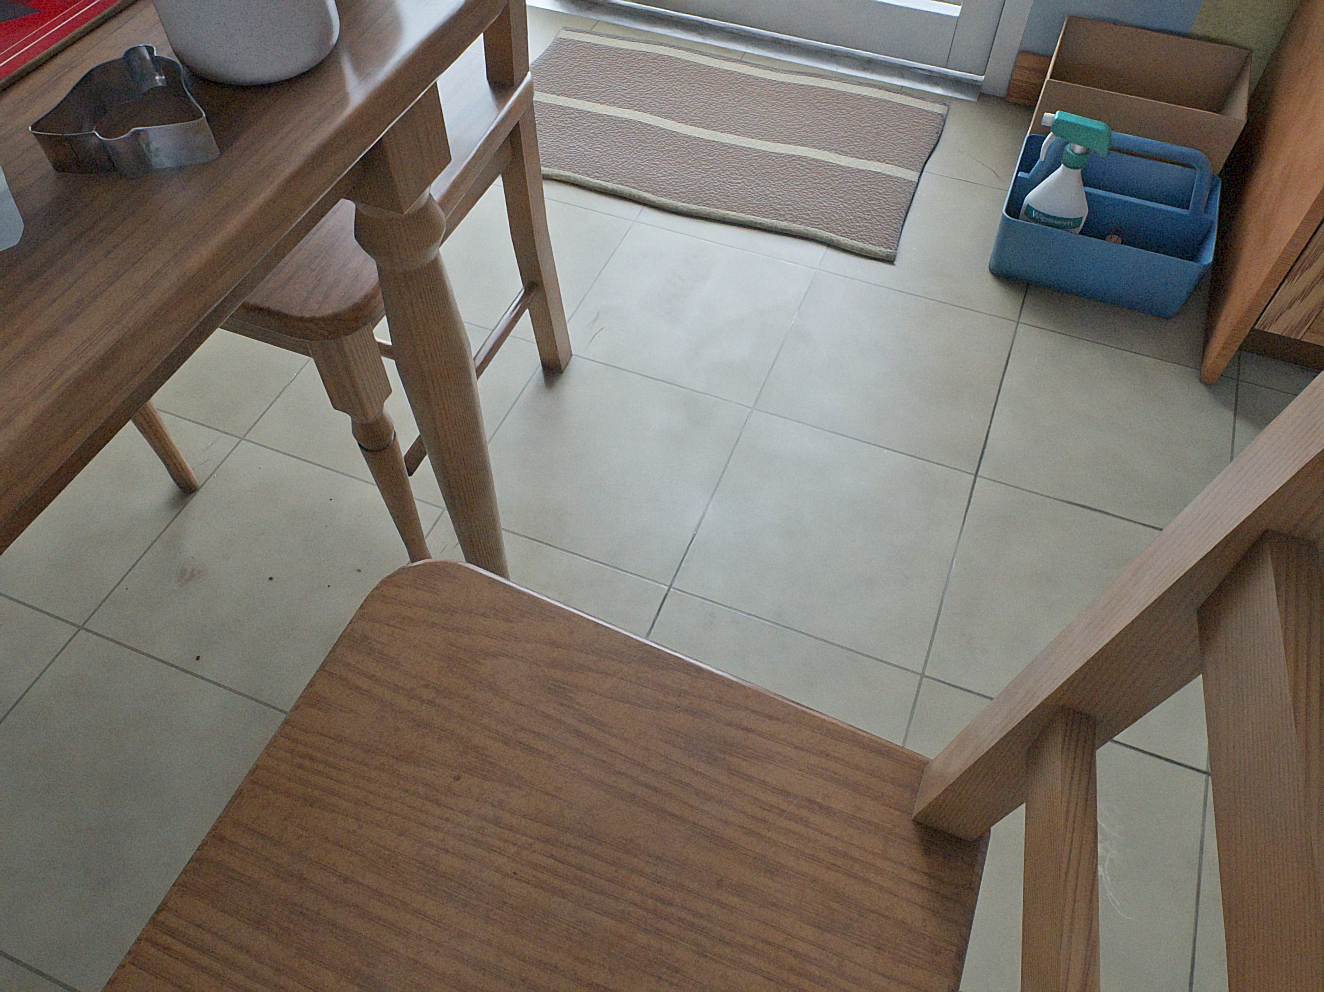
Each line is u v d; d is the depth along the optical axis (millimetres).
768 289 1492
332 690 612
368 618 643
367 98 471
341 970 518
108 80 455
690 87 1804
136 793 1029
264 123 456
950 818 544
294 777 579
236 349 1412
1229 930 278
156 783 1036
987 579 1189
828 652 1130
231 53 452
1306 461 279
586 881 544
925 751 1060
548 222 1584
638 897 539
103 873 981
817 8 1819
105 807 1021
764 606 1165
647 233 1568
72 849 995
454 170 925
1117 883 980
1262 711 283
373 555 1206
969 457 1300
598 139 1708
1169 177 1515
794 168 1661
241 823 563
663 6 1931
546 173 1643
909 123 1733
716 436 1320
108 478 1274
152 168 434
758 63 1864
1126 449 1310
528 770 582
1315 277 1206
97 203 421
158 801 1024
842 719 1081
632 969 518
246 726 1074
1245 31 1573
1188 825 1014
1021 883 979
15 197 423
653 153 1684
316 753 588
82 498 1255
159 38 499
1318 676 273
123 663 1118
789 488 1269
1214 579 328
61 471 461
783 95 1786
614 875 546
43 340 372
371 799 572
